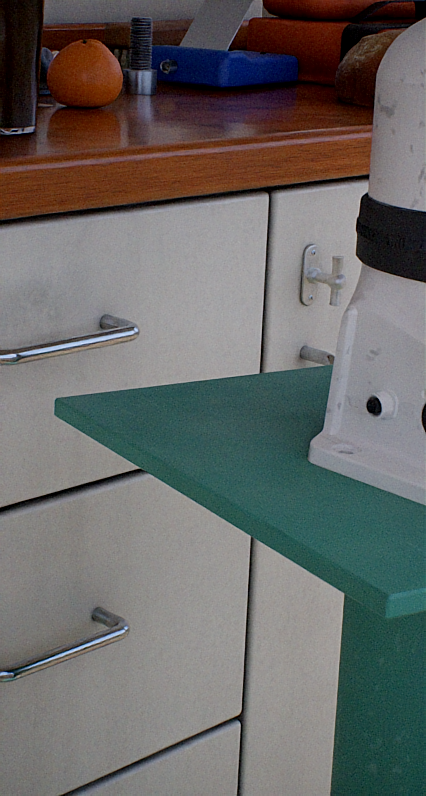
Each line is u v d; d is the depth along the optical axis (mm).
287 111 1376
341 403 923
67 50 1312
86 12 1810
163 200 1194
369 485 881
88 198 1099
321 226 1302
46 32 1747
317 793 1474
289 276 1287
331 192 1302
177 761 1319
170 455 914
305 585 1392
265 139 1218
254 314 1267
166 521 1246
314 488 872
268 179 1227
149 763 1297
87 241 1124
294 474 892
